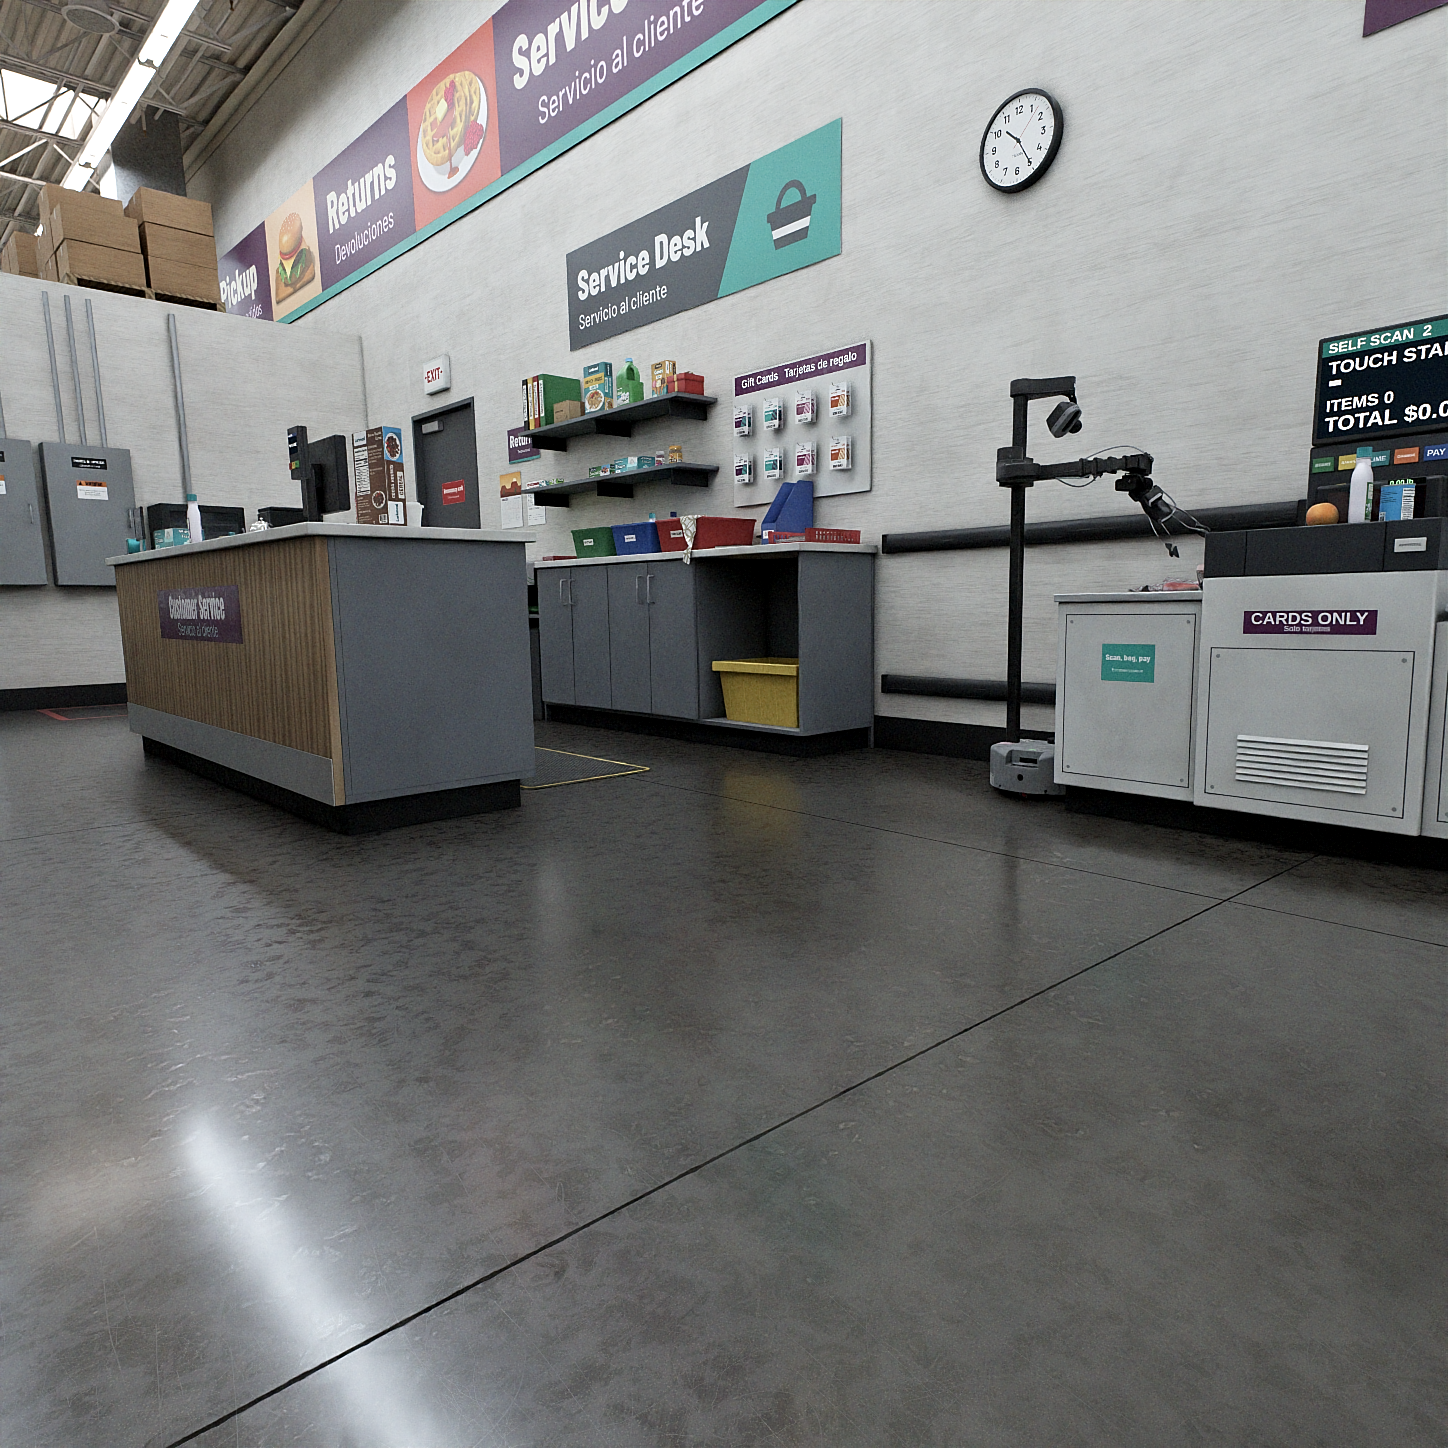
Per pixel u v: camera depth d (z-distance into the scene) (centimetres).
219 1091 143.2
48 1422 87.1
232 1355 93.5
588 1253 105.9
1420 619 236.1
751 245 483.9
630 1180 118.8
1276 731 261.3
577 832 297.7
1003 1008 166.0
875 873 247.9
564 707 569.0
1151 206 343.2
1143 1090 138.6
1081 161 359.9
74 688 714.3
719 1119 132.1
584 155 576.8
